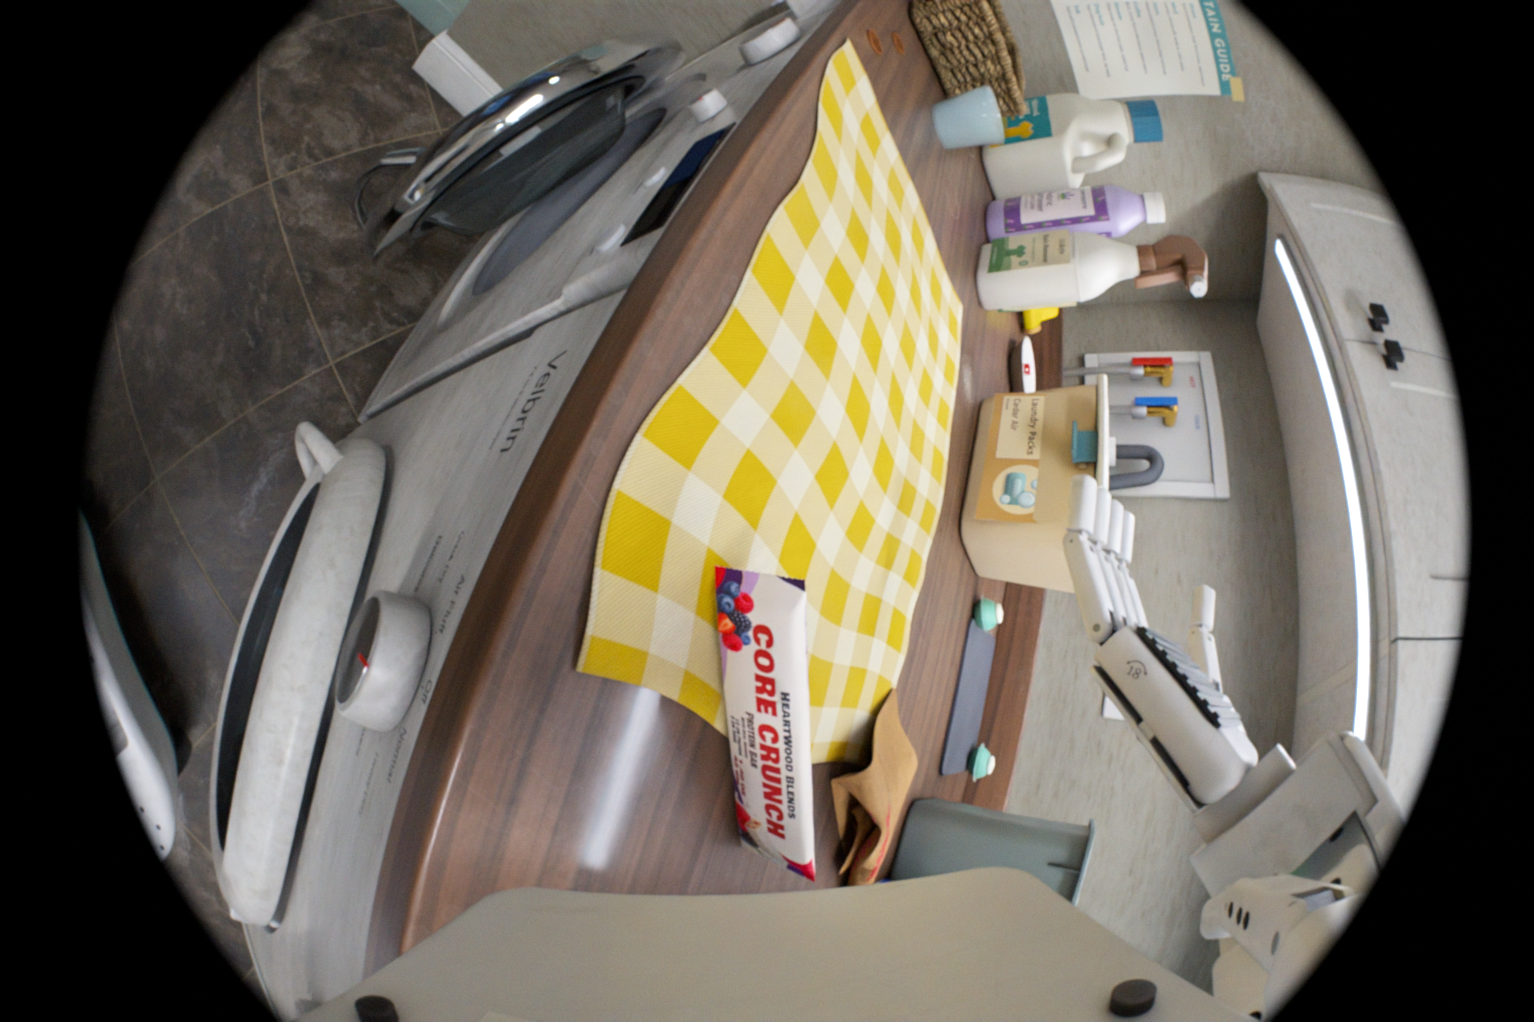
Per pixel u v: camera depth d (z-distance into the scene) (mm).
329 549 304
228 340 590
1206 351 773
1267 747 496
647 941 51
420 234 595
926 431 416
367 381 833
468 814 131
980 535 490
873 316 329
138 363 427
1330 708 378
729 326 215
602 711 173
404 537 305
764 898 63
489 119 379
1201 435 724
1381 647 280
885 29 354
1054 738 675
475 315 503
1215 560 645
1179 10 361
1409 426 291
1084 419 471
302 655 261
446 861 123
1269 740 498
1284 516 599
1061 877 341
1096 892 543
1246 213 604
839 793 317
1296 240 447
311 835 226
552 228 810
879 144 334
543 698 154
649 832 191
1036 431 497
